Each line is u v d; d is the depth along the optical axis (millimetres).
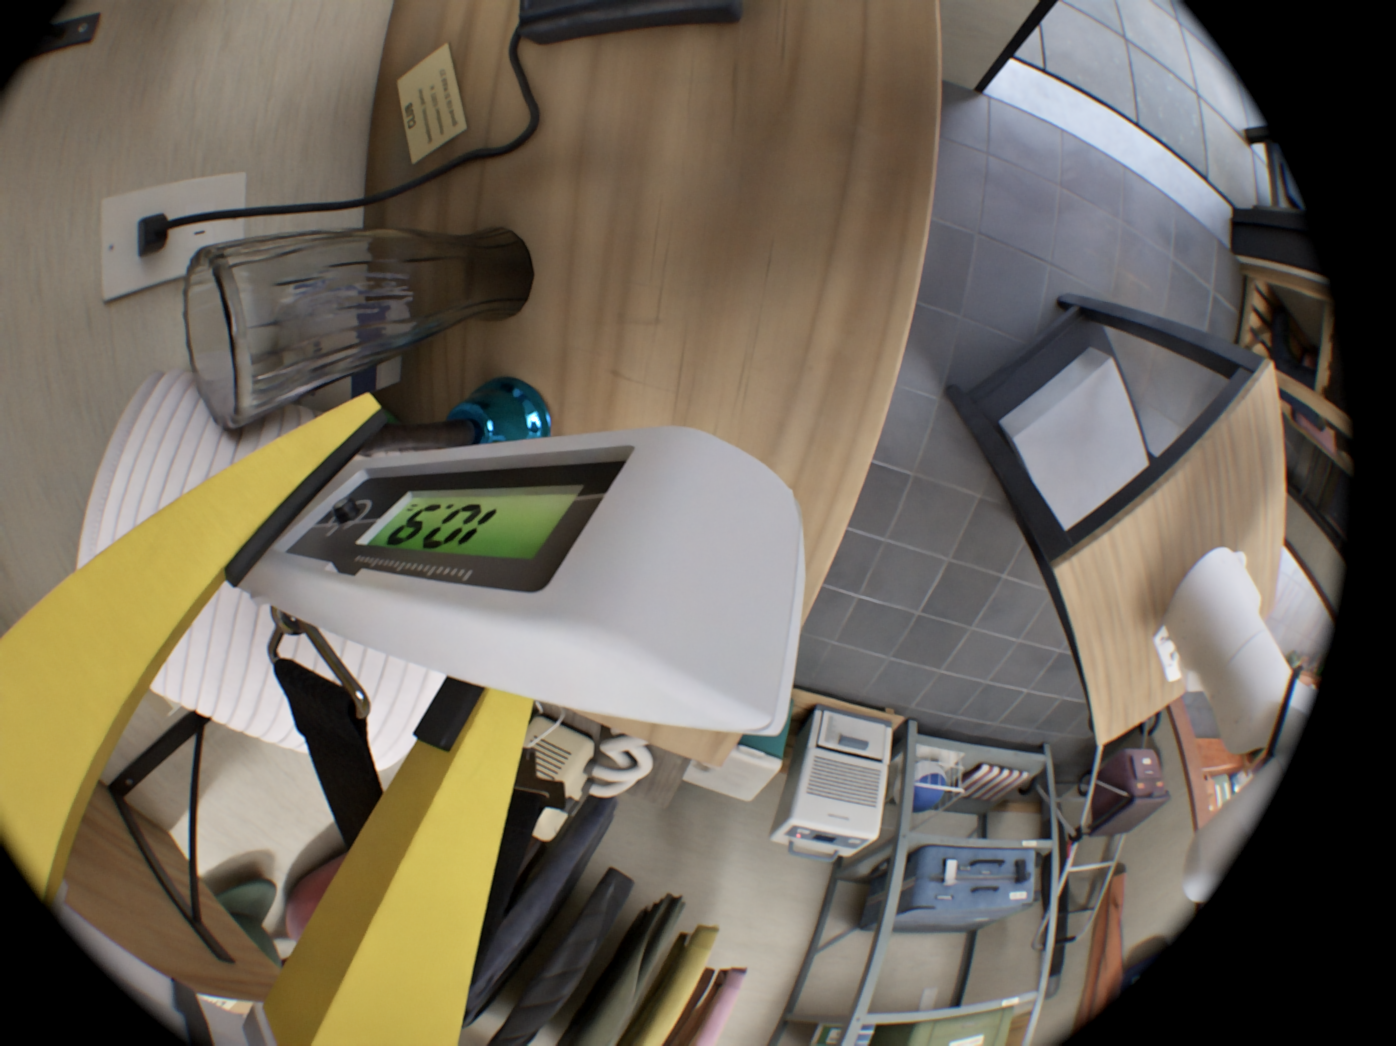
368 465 73
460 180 280
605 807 989
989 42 361
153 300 184
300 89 212
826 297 225
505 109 245
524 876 1016
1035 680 1022
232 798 284
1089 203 542
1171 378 556
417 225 310
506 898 96
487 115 251
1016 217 664
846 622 1256
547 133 244
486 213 284
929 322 866
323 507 65
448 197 290
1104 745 918
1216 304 381
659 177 232
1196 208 318
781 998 680
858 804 1009
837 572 1208
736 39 176
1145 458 515
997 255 726
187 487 136
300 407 227
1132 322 398
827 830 953
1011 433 680
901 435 996
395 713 190
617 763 941
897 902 690
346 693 64
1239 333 342
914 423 970
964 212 724
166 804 197
